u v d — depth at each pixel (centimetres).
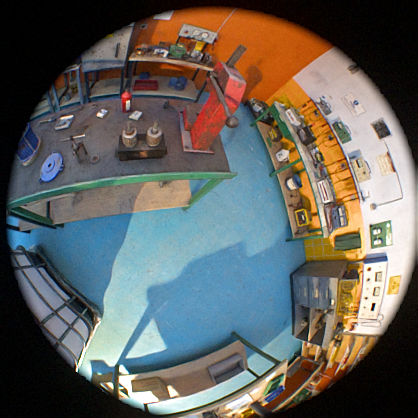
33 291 27.0
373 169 103.5
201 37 79.8
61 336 23.7
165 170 59.6
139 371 76.2
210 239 151.8
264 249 183.4
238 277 157.3
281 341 168.6
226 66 34.4
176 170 62.0
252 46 106.7
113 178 44.3
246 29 73.2
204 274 140.6
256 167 210.1
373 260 104.4
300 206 219.3
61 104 69.4
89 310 71.9
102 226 105.5
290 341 178.5
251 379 126.3
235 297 150.1
